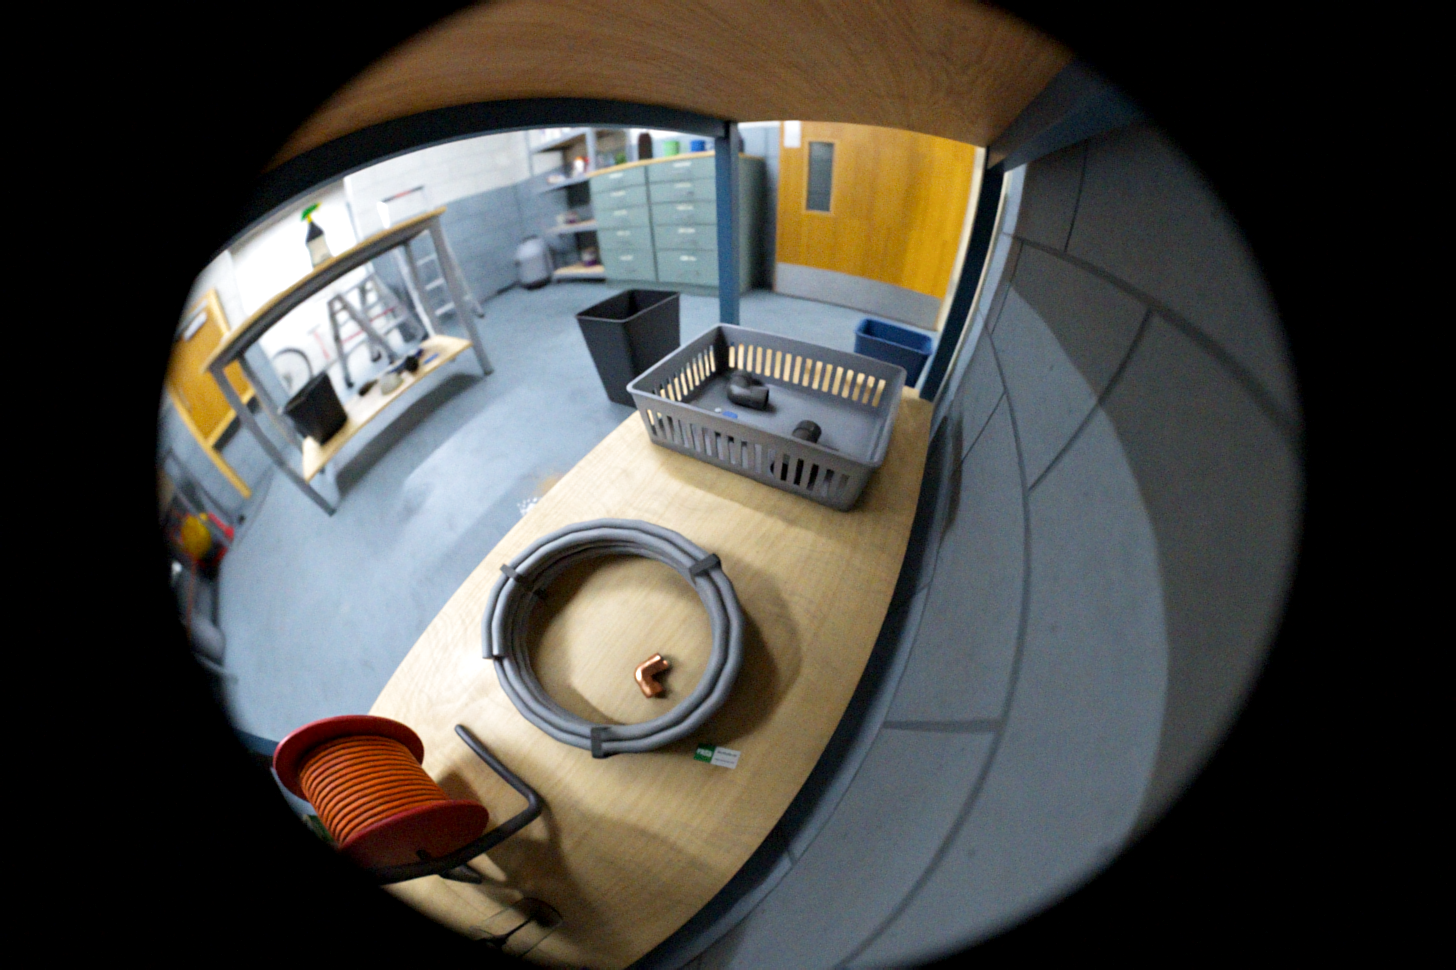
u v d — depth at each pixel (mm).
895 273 1401
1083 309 185
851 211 1249
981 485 385
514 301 2118
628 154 1471
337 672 375
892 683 352
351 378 1475
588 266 2128
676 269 1690
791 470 513
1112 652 80
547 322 1670
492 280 2378
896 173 990
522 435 988
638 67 145
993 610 229
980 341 578
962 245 1142
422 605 577
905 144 846
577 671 364
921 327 1568
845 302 1660
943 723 196
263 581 444
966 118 189
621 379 963
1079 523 158
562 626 406
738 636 341
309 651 372
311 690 291
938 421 833
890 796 170
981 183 335
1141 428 109
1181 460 71
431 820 87
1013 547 244
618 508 547
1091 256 155
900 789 168
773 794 257
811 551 491
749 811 241
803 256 1559
